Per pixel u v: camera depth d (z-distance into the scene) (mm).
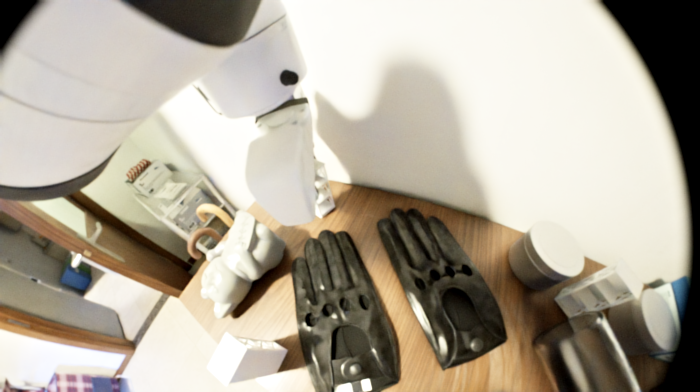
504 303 173
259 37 76
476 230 232
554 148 121
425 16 102
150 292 1580
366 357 175
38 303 715
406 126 210
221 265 228
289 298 247
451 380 152
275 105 128
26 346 483
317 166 241
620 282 81
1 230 1054
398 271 224
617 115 56
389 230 257
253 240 226
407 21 113
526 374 127
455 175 227
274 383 192
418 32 117
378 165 289
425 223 252
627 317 82
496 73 109
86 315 1107
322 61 185
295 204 155
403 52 140
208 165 625
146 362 1165
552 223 152
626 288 75
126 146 863
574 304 135
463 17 87
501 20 73
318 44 167
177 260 1456
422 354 174
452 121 173
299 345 211
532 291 168
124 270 482
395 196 300
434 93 159
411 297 199
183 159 702
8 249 1057
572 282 151
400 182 294
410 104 184
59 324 755
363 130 248
